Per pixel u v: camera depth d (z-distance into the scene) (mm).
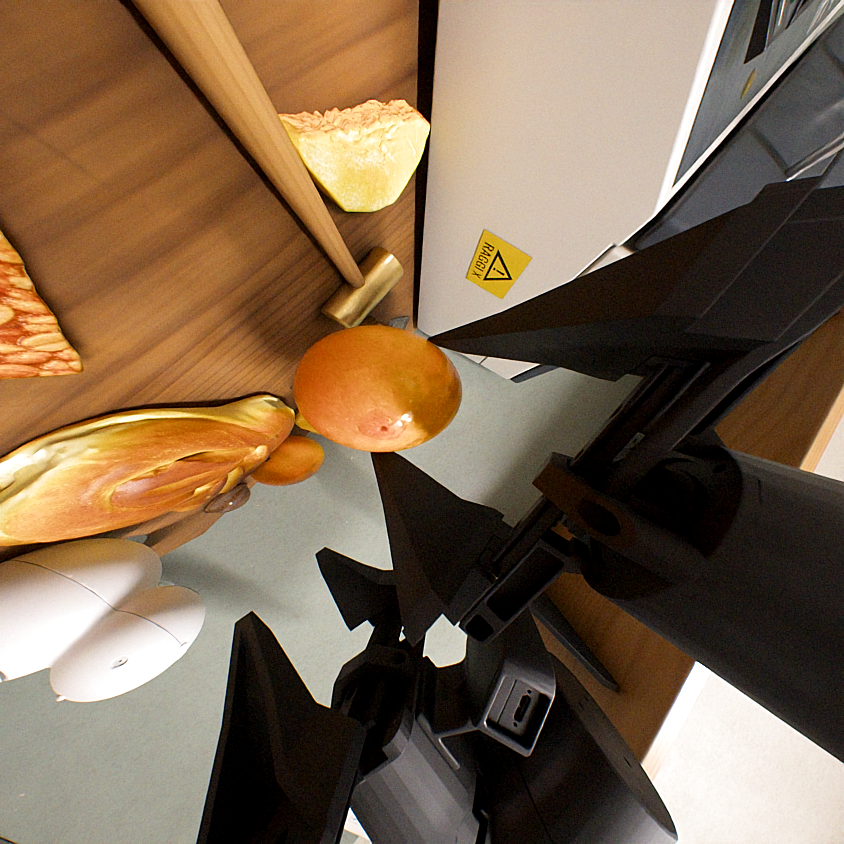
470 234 156
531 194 117
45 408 86
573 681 128
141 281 81
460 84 95
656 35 66
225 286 104
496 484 394
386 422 71
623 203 103
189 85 60
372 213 138
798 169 109
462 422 400
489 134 104
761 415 274
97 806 286
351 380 68
